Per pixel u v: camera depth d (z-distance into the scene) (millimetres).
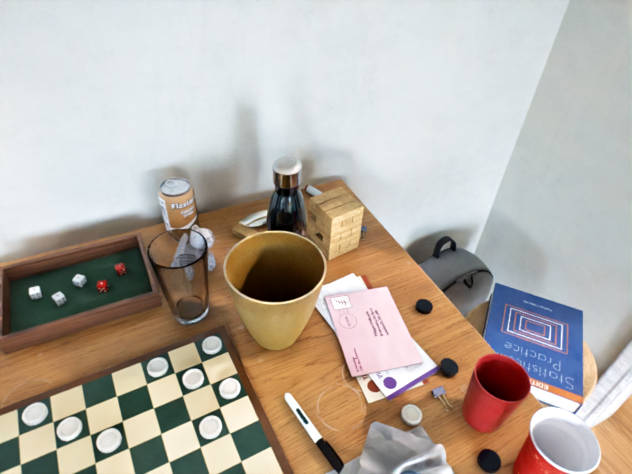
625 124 1091
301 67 915
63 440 607
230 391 665
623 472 1357
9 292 791
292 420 655
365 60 973
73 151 814
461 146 1292
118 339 739
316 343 754
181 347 723
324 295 827
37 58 703
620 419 1483
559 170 1286
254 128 953
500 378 660
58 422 624
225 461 599
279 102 942
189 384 668
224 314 788
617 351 1273
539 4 1097
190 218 873
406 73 1044
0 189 798
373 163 1175
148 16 736
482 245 1654
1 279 774
